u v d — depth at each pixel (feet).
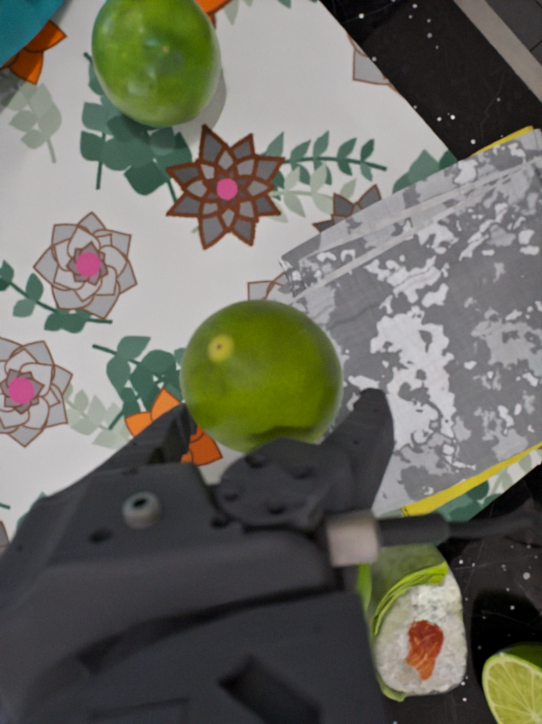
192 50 0.597
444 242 0.687
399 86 0.734
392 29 0.729
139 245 0.765
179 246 0.762
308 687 0.215
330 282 0.703
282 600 0.276
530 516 0.351
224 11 0.735
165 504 0.306
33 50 0.753
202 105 0.658
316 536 0.308
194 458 0.783
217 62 0.638
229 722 0.208
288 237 0.752
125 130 0.754
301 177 0.745
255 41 0.735
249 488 0.310
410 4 0.725
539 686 0.677
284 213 0.750
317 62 0.733
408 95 0.734
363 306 0.698
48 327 0.781
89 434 0.789
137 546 0.275
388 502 0.714
